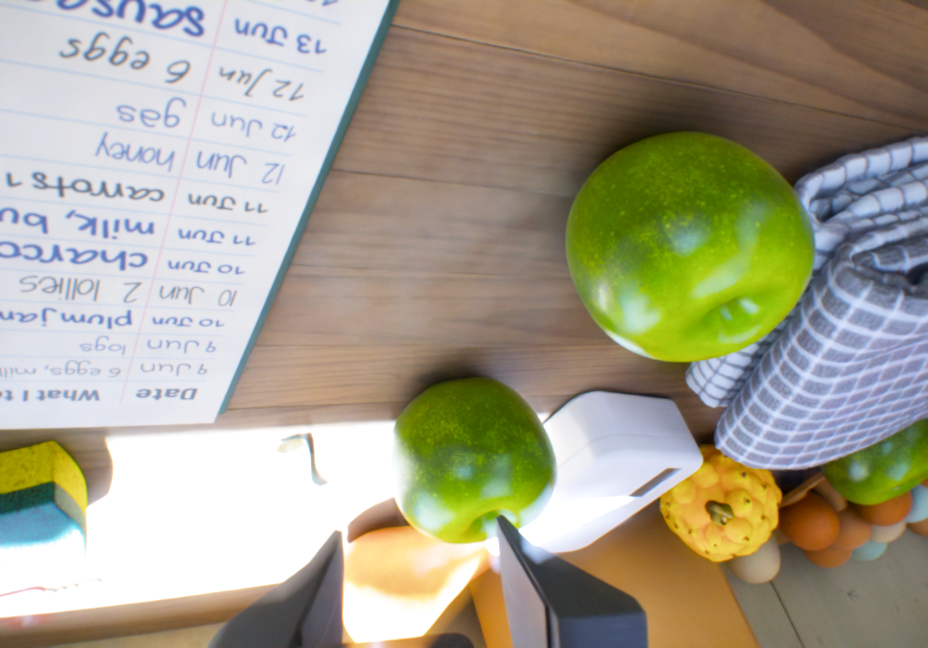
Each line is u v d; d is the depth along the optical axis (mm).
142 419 292
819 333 280
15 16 159
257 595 504
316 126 207
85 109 182
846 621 732
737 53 241
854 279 259
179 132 196
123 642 498
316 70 193
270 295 266
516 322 328
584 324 345
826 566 680
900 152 293
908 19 248
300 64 190
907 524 716
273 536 436
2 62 167
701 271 217
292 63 190
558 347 356
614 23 219
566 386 389
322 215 246
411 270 281
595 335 356
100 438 312
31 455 297
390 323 304
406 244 269
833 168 288
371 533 451
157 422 297
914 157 297
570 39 219
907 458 453
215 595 483
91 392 269
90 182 199
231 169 210
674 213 219
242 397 317
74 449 313
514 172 255
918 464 455
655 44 229
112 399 276
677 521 477
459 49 211
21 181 193
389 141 230
